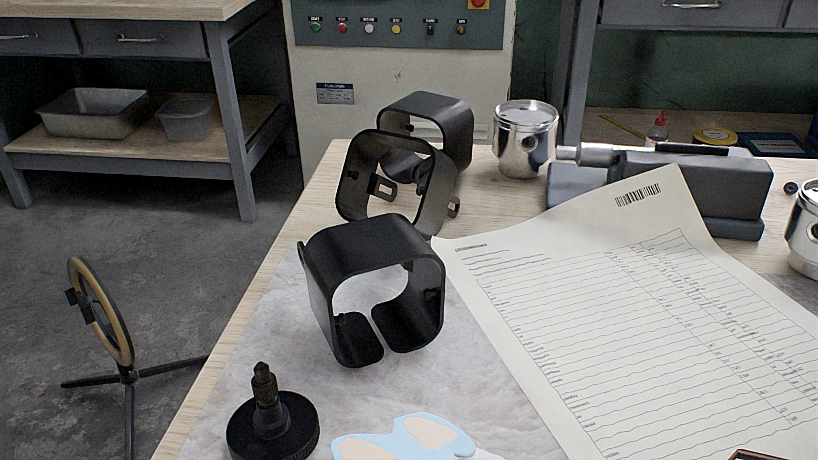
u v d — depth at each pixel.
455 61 1.842
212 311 1.766
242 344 0.408
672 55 2.272
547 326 0.416
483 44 1.800
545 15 2.257
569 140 1.839
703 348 0.397
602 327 0.415
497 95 1.880
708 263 0.474
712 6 1.550
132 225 2.162
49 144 2.152
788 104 2.309
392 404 0.363
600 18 1.710
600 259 0.480
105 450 1.373
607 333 0.410
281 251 0.499
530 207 0.550
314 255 0.374
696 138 1.892
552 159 0.629
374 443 0.310
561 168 0.573
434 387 0.373
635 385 0.371
